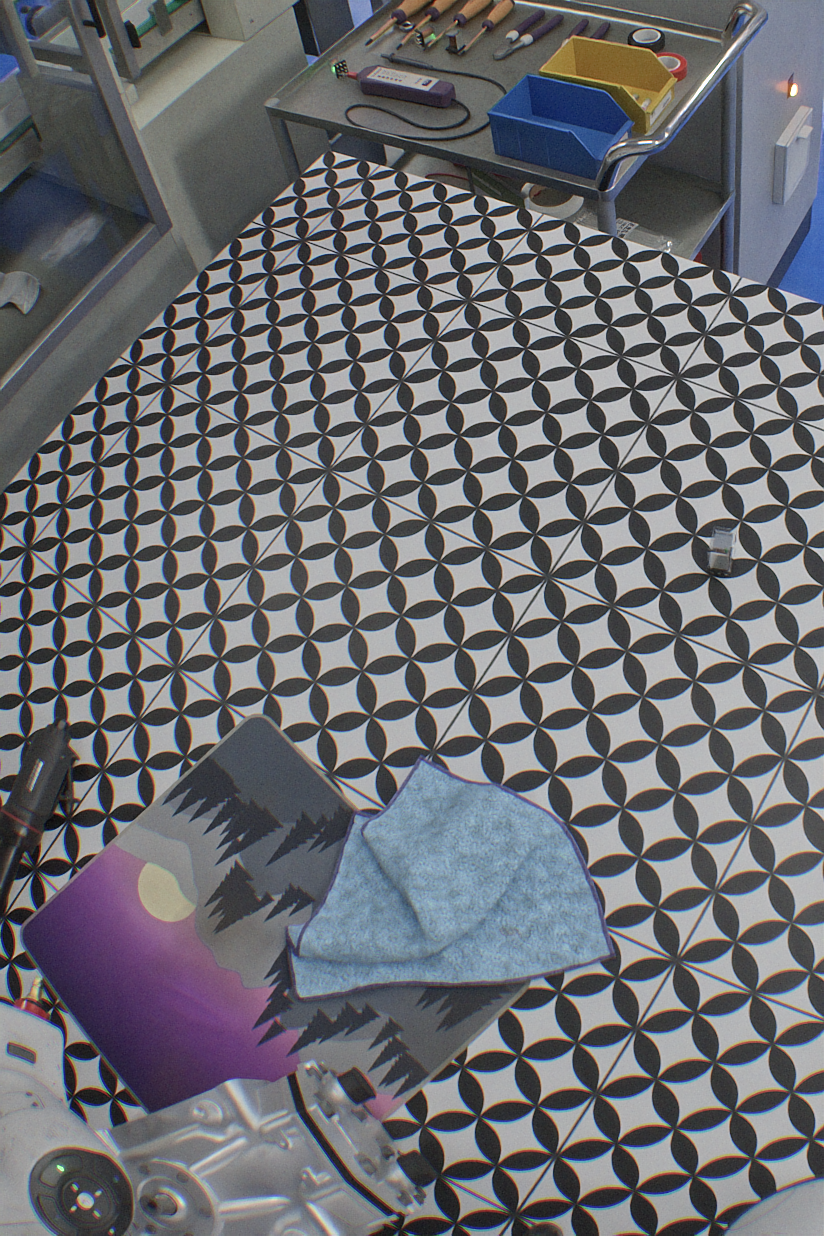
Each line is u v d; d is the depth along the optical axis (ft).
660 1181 1.831
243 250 4.102
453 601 2.994
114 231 5.029
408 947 2.180
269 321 3.811
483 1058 2.075
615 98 4.586
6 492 3.291
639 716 2.733
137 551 3.122
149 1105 1.875
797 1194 1.027
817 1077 2.010
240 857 2.431
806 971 2.215
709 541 3.103
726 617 2.928
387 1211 1.529
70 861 2.373
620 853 2.465
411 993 2.190
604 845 2.482
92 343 4.756
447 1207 1.767
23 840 2.296
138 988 2.124
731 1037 2.104
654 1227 1.736
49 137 5.032
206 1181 1.447
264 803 2.548
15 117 4.965
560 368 3.587
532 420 3.440
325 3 6.616
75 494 3.283
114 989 2.110
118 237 4.991
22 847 2.286
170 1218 1.320
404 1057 2.064
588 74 4.969
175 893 2.339
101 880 2.340
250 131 6.418
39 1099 1.153
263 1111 1.633
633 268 3.902
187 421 3.494
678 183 6.058
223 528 3.183
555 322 3.733
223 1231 1.362
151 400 3.568
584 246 3.996
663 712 2.738
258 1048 2.046
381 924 2.247
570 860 2.440
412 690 2.800
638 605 2.967
